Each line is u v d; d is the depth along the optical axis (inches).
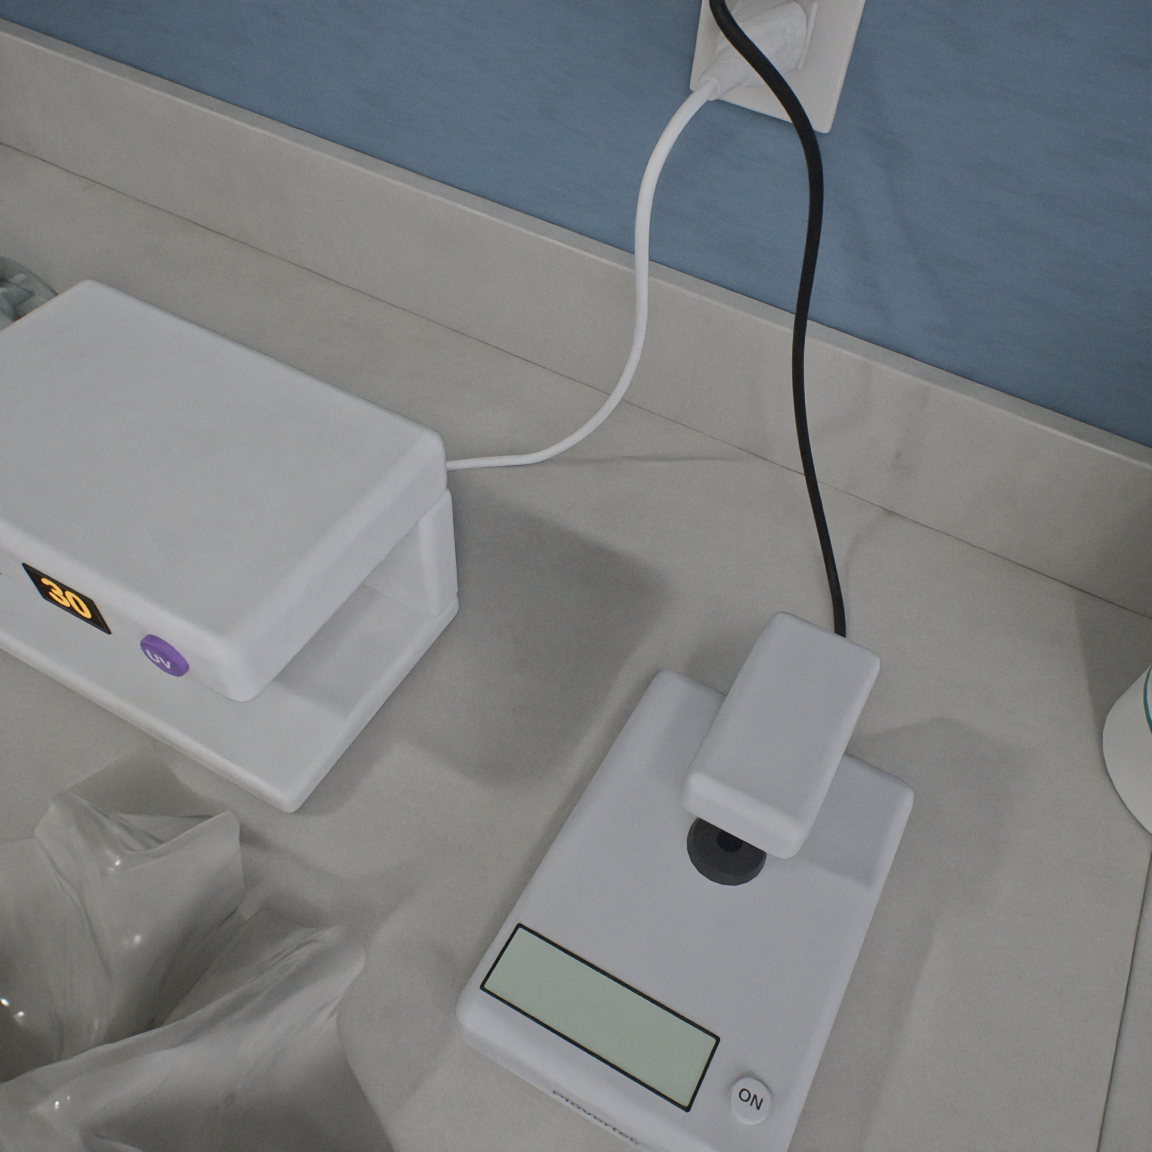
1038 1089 14.43
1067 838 16.99
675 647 18.85
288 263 25.43
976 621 19.82
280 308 24.27
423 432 14.78
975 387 18.83
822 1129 13.89
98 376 14.98
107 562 12.83
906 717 18.27
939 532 21.28
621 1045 12.67
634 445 22.23
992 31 14.82
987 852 16.71
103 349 15.37
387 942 15.03
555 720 17.66
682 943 13.55
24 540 13.00
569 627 18.96
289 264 25.41
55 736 16.73
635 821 14.62
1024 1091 14.40
